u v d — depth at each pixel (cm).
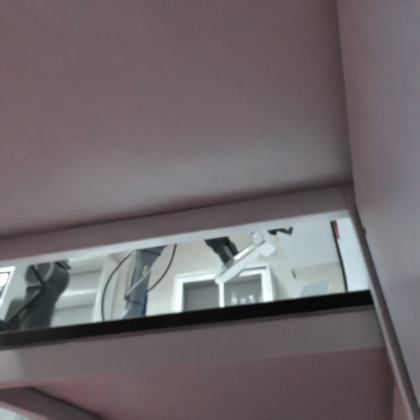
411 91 18.9
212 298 399.5
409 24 17.1
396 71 20.7
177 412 86.4
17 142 51.9
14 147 52.5
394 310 40.3
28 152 53.2
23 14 39.5
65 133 50.9
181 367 50.5
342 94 47.3
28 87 45.8
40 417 72.8
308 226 191.2
